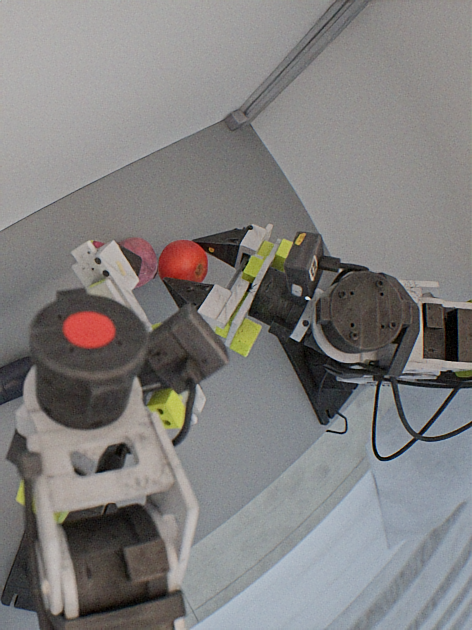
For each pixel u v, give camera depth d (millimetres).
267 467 504
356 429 1379
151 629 147
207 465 506
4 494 504
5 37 190
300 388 517
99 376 158
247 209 549
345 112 376
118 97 328
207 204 550
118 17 210
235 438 510
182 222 546
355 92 342
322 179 483
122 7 201
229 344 328
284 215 549
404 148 314
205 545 1335
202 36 273
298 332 290
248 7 245
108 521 183
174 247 386
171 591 155
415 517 1122
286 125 495
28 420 210
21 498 249
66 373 161
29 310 531
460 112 211
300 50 367
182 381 213
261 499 1353
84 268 304
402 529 1207
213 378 520
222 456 507
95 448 191
